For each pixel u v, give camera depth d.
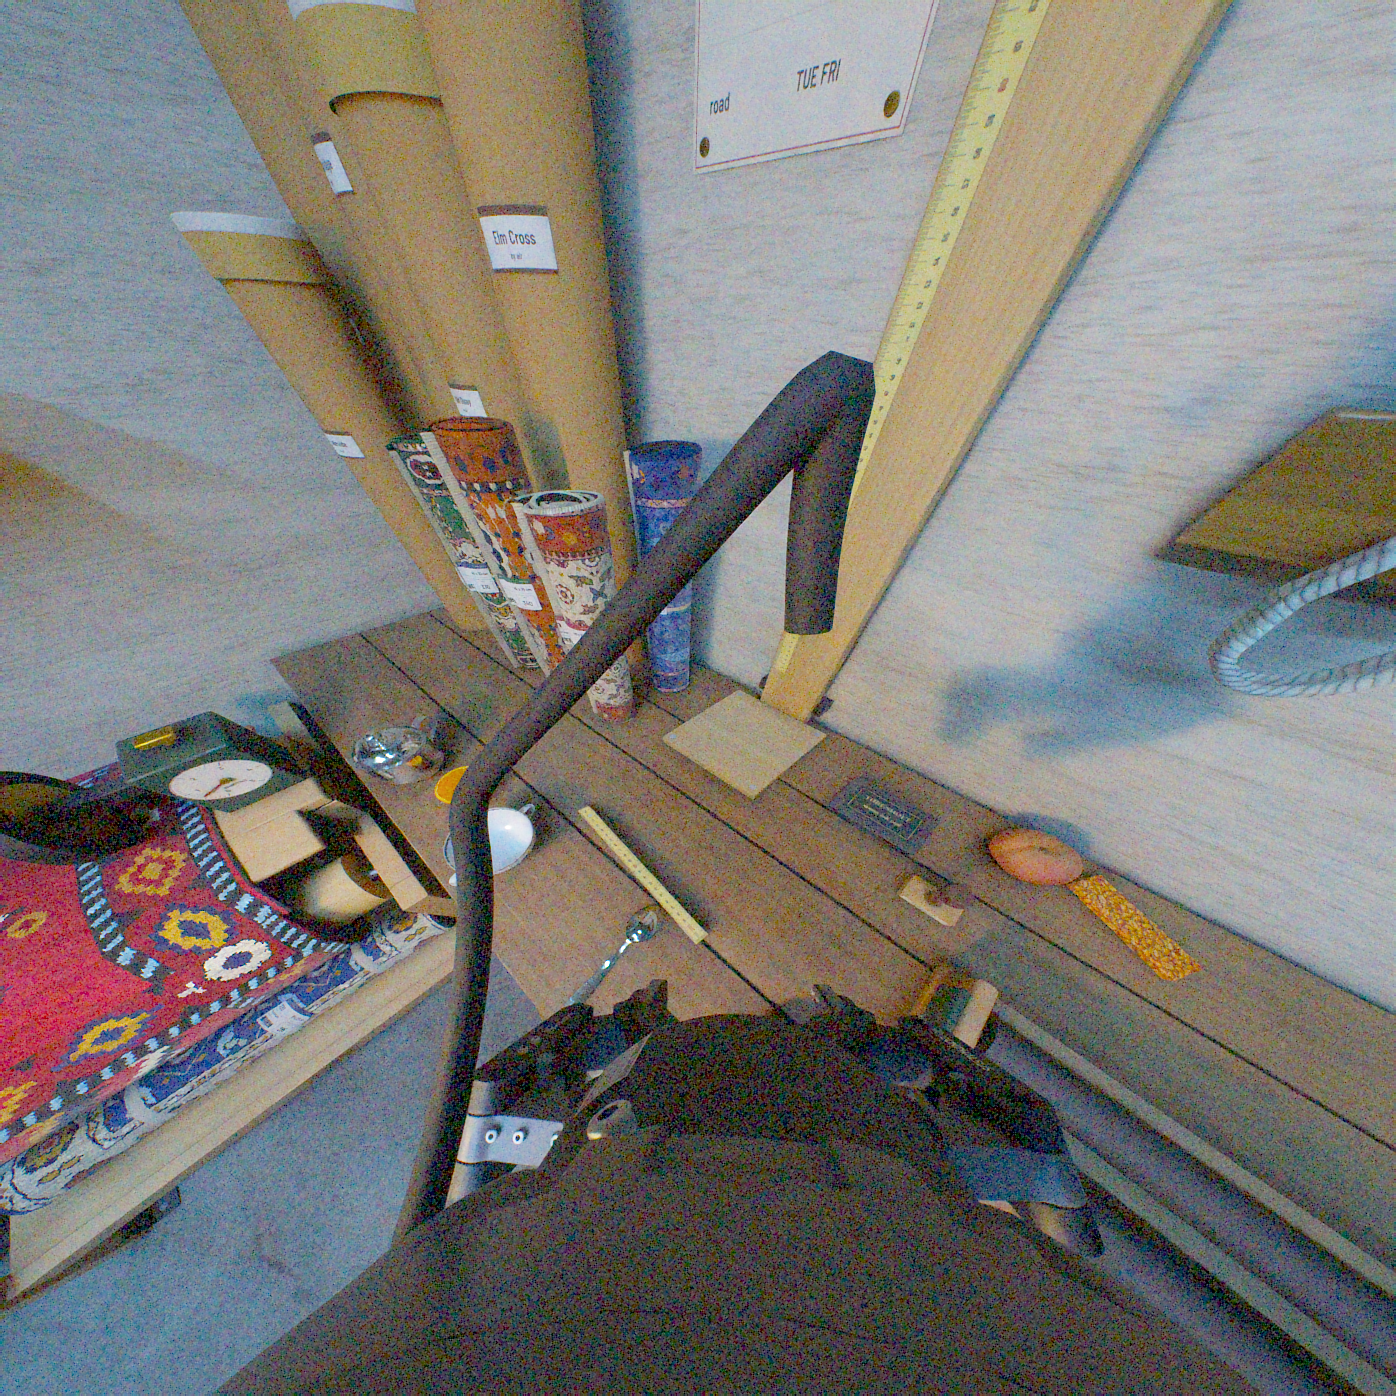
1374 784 0.291
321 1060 0.749
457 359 0.408
